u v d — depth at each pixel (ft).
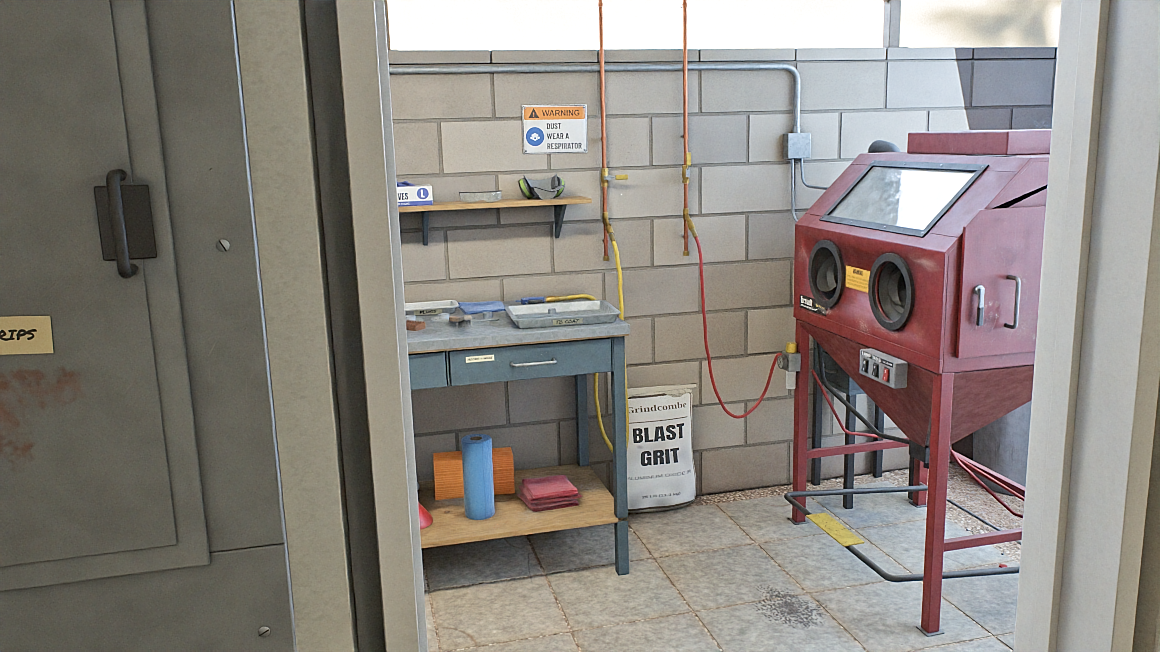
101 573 2.210
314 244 2.478
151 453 2.179
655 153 11.866
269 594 2.342
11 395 2.080
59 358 2.090
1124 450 3.374
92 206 2.048
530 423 12.151
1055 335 3.663
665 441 12.208
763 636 9.317
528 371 9.904
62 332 2.082
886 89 12.510
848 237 10.094
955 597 9.977
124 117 2.033
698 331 12.484
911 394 9.689
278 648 2.374
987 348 8.729
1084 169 3.405
